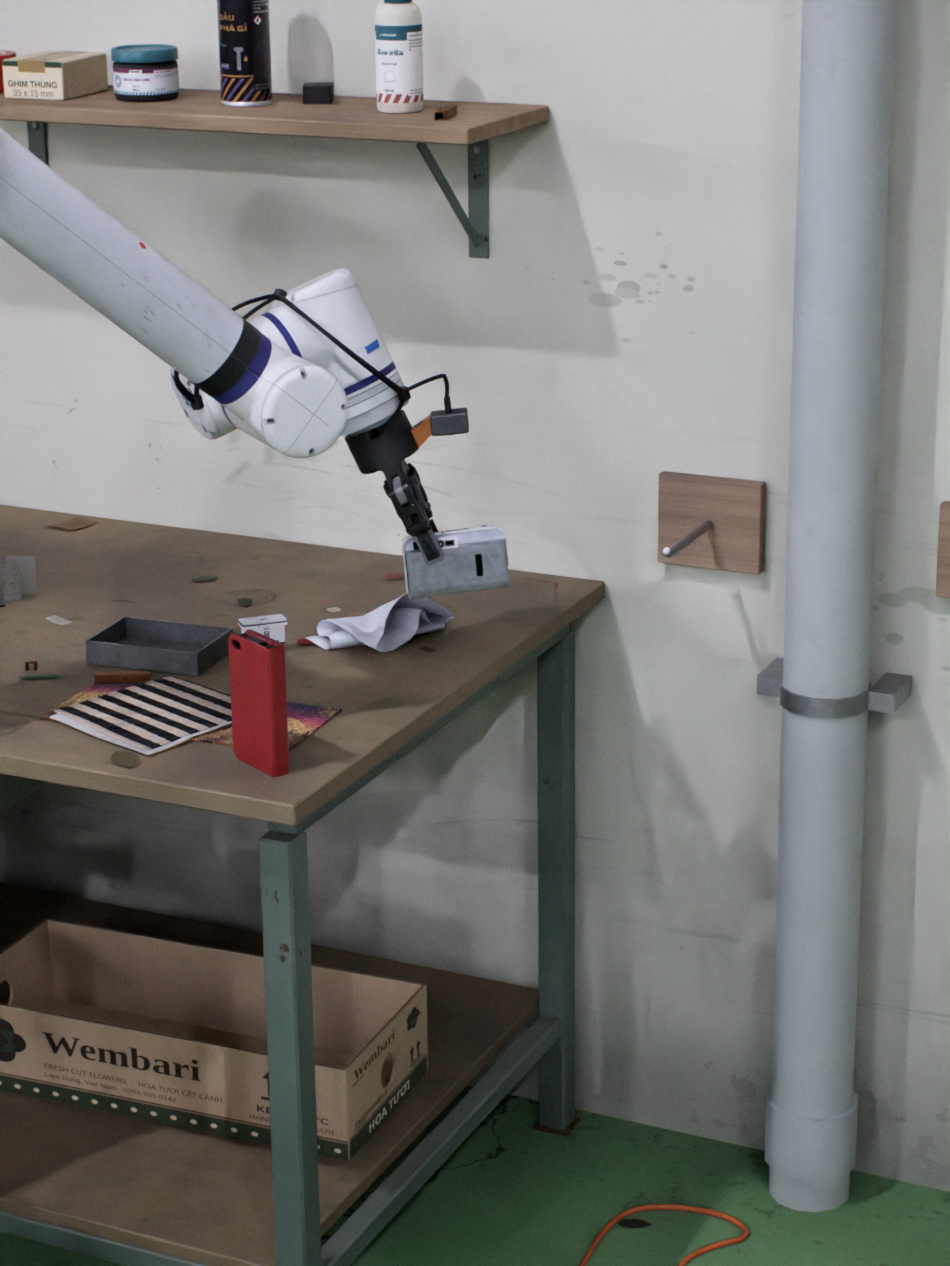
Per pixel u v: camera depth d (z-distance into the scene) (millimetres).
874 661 3257
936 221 3056
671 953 3514
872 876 3348
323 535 3558
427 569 2915
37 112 3267
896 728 3271
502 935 3625
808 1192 3383
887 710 3183
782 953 3305
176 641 3153
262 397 2658
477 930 3641
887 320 3118
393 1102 3256
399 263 3382
